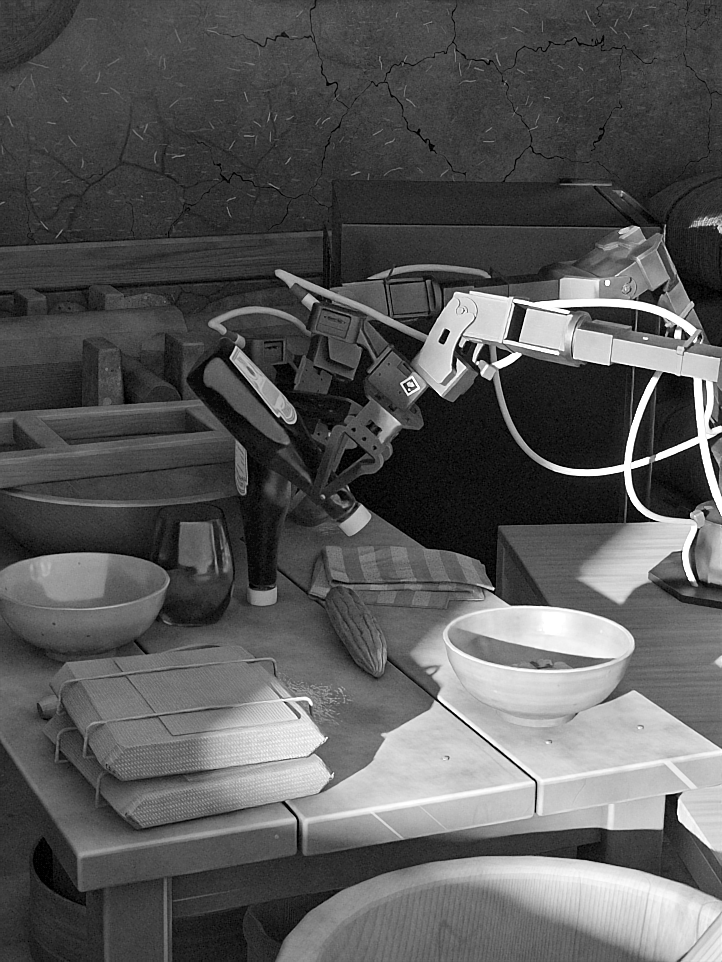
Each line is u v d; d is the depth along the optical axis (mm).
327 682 1850
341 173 4301
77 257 4110
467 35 4332
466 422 3149
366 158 4314
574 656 1832
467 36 4332
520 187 3454
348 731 1744
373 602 2053
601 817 1752
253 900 1638
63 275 4108
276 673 1710
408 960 1565
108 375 3482
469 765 1681
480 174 4427
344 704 1801
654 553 2471
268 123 4210
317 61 4217
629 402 3159
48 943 2212
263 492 1980
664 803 1760
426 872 1586
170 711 1585
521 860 1608
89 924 1619
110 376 3484
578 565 2422
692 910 1543
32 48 3870
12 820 2953
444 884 1583
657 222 3134
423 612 2032
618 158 4548
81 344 3668
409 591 2085
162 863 1544
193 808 1562
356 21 4227
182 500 2033
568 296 2156
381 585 2084
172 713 1585
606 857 1753
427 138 4356
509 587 2553
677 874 2829
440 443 3157
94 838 1540
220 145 4182
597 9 4434
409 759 1690
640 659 2130
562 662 1803
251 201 4239
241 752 1567
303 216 4292
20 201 4051
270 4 4147
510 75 4394
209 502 2043
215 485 2276
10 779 1696
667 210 4344
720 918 1190
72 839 1539
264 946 2009
